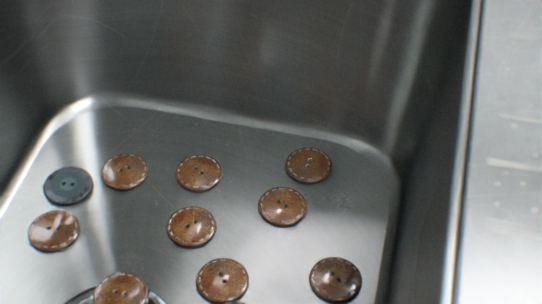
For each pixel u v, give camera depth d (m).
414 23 0.455
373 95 0.497
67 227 0.471
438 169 0.367
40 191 0.492
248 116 0.530
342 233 0.473
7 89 0.485
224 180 0.499
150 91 0.537
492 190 0.316
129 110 0.538
